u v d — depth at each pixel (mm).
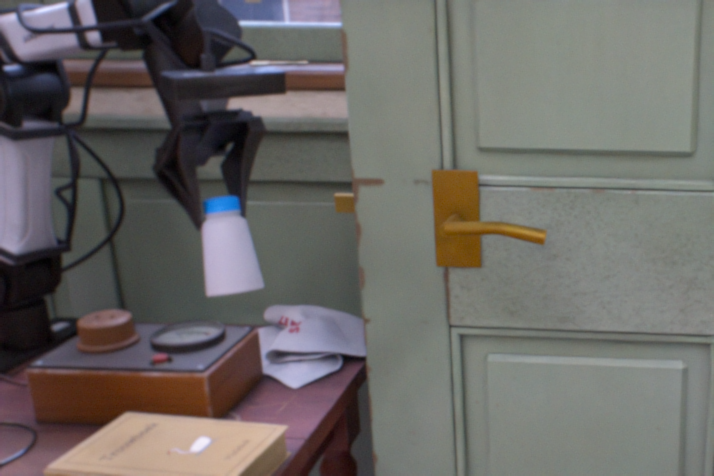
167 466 899
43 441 1017
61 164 1359
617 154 1036
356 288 1403
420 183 1051
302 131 1315
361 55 1012
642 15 982
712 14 984
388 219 1067
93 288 1418
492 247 1068
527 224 1056
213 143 994
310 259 1392
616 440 1138
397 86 1019
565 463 1153
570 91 1012
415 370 1123
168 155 960
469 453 1170
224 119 965
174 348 1071
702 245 1046
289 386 1164
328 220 1372
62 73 1140
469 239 1063
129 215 1384
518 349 1121
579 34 993
